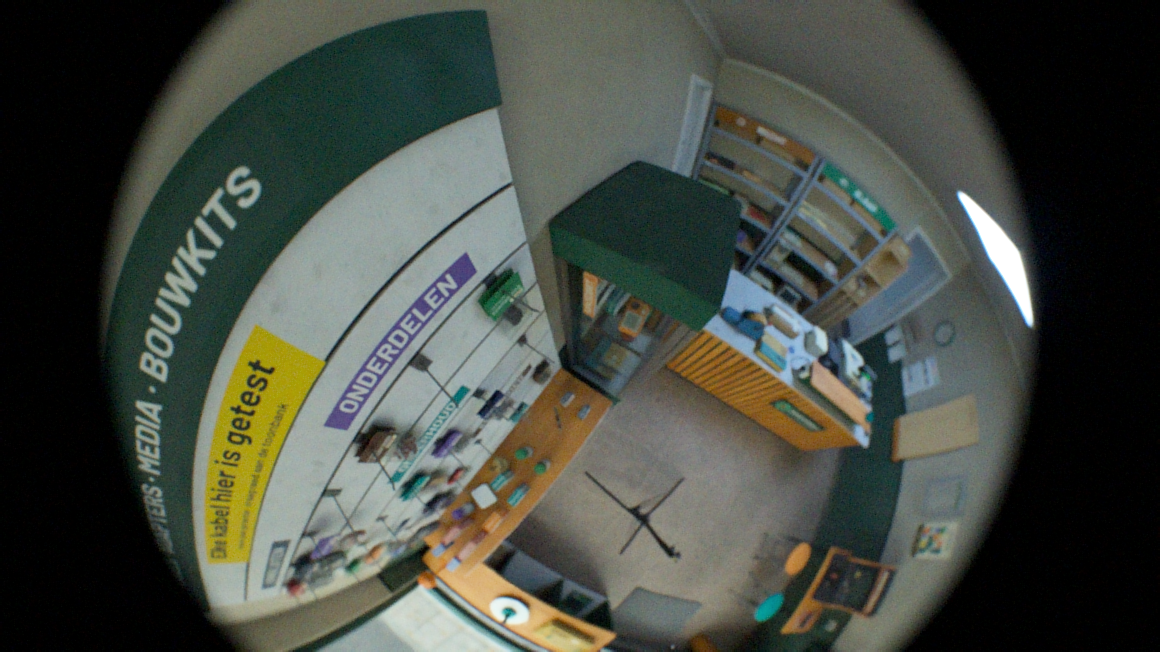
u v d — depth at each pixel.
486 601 0.652
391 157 0.140
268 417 0.092
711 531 1.184
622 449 1.685
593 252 0.460
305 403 0.146
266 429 0.088
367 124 0.093
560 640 0.457
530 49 0.171
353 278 0.171
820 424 0.936
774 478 1.306
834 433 0.849
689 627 0.589
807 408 0.979
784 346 1.048
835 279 1.327
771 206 1.695
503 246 0.369
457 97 0.140
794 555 0.563
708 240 0.439
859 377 0.705
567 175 0.445
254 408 0.075
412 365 0.309
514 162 0.313
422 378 0.345
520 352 0.653
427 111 0.129
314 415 0.160
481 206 0.282
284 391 0.116
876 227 0.670
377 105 0.088
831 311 1.602
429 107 0.127
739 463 1.472
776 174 1.397
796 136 0.951
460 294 0.341
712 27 0.347
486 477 0.907
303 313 0.127
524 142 0.300
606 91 0.344
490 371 0.555
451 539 0.622
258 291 0.074
